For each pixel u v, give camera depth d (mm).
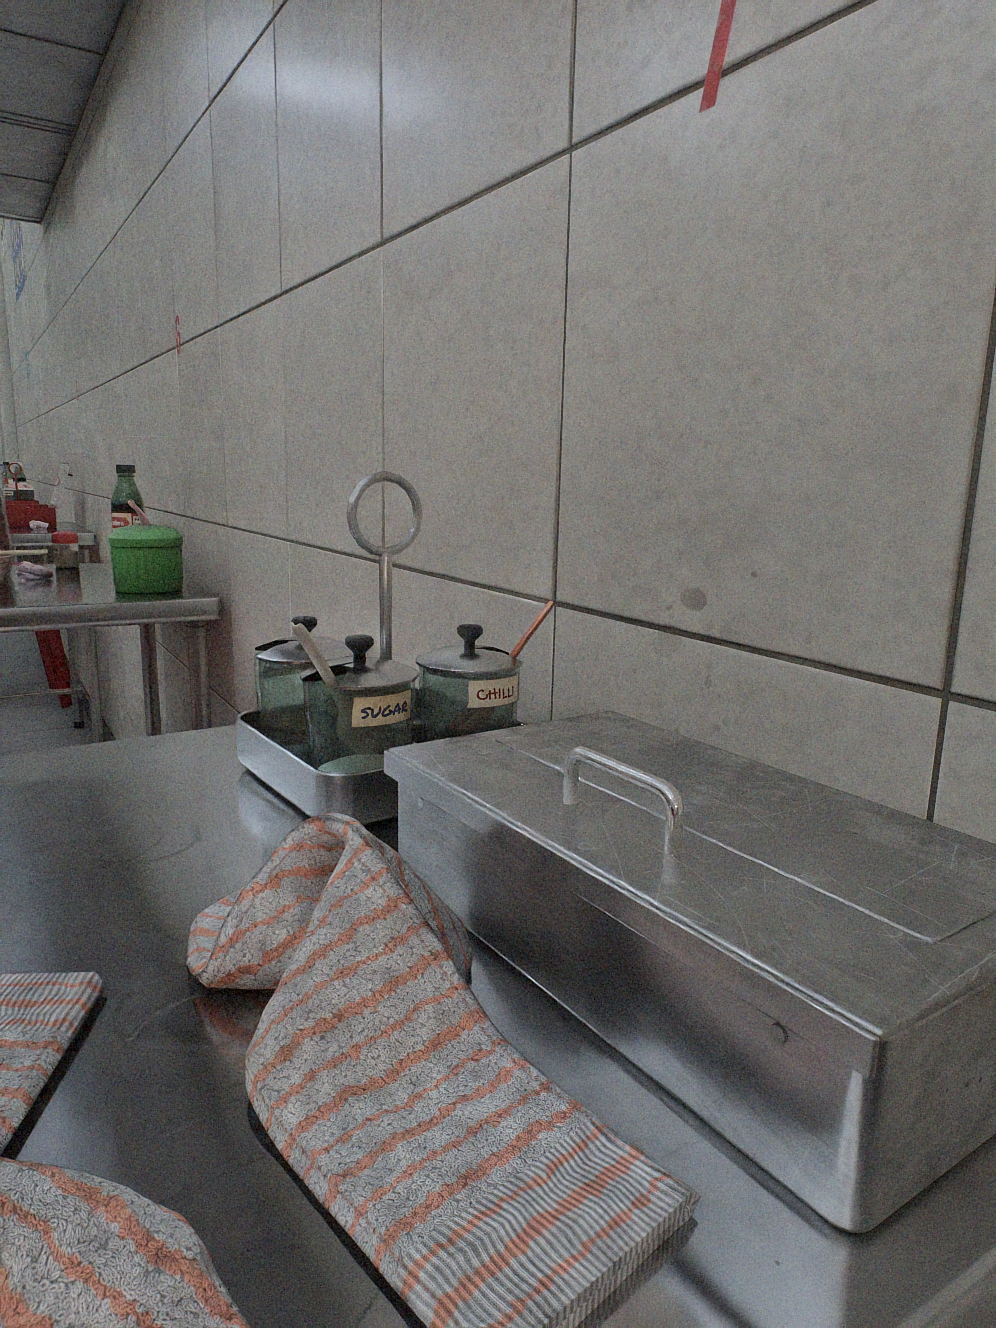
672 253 509
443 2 699
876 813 364
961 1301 223
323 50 908
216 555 1479
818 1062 238
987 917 279
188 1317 199
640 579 558
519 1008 338
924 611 395
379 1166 248
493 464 697
